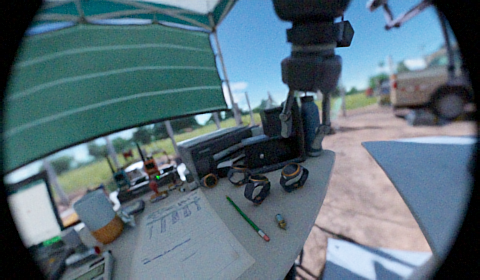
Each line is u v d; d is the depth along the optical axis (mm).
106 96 451
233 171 311
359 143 1554
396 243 280
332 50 62
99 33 359
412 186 93
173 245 161
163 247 156
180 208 273
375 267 251
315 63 57
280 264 108
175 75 719
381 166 173
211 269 116
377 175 808
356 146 1504
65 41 235
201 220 221
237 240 161
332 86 73
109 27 393
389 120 1971
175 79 725
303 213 179
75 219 194
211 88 922
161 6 607
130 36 489
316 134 126
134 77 538
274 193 260
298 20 56
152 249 150
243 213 215
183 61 751
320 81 77
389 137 1310
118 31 436
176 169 483
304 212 180
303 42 61
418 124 1188
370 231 433
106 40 396
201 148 429
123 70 492
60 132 290
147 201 327
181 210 264
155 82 634
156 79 635
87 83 370
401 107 1658
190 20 754
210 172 452
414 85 1104
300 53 71
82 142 380
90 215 135
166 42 641
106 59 422
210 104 917
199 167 421
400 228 327
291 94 117
